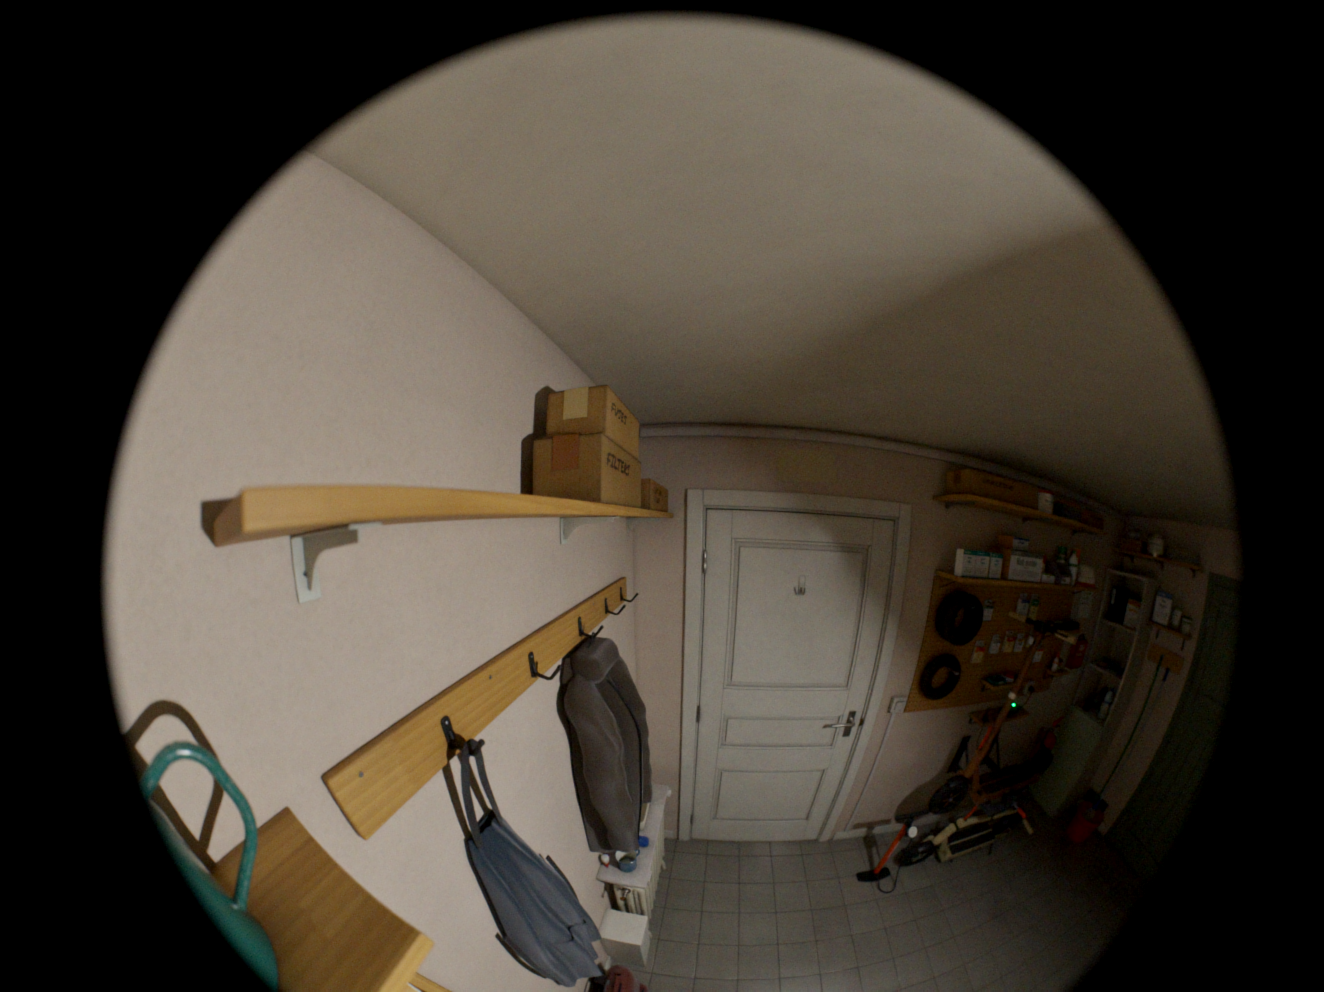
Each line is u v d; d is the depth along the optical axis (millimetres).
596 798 719
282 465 128
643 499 879
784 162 130
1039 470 875
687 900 1237
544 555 630
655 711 1497
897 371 559
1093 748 773
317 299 96
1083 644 997
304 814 117
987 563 976
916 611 1231
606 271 342
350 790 172
